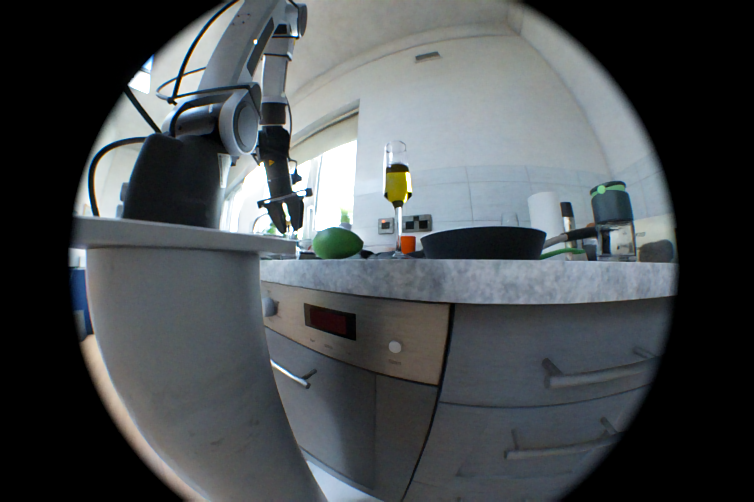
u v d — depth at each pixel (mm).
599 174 277
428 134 689
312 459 286
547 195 296
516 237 161
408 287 146
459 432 130
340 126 1092
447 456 131
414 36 567
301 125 1180
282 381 303
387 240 794
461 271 126
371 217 832
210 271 67
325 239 262
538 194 319
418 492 139
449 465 126
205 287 63
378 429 182
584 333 78
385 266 156
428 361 154
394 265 152
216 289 70
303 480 91
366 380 190
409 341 164
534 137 439
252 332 100
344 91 958
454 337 145
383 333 177
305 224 1290
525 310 114
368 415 199
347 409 217
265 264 256
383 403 179
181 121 52
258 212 1423
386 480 172
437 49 575
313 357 234
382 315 178
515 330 117
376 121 824
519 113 449
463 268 125
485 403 122
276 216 324
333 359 215
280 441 90
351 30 529
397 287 151
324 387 227
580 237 147
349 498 214
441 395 146
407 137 741
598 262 64
